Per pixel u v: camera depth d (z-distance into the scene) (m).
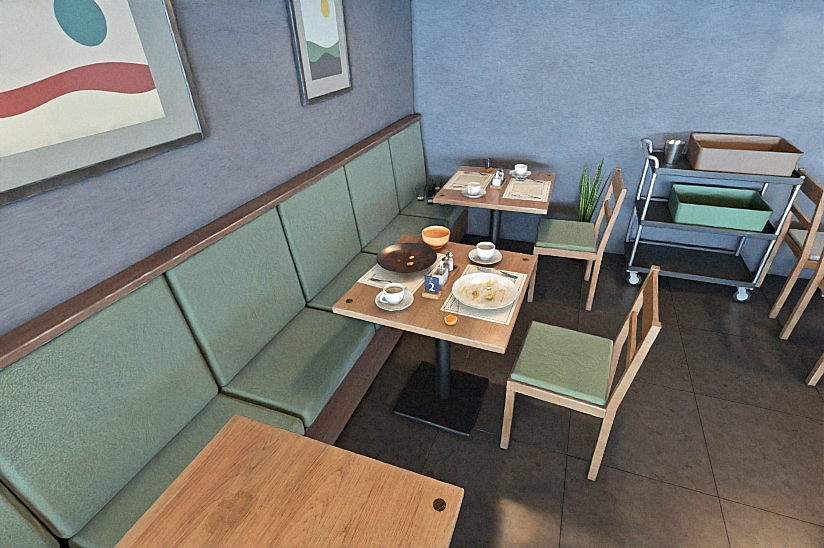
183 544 0.939
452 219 3.154
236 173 1.778
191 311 1.546
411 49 3.246
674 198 2.878
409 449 1.981
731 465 1.867
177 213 1.542
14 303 1.120
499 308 1.654
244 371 1.804
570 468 1.876
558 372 1.738
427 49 3.226
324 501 1.014
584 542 1.614
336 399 1.865
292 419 1.582
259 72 1.808
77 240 1.240
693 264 3.038
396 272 1.908
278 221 1.941
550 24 2.873
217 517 0.988
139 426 1.389
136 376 1.367
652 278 1.616
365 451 1.979
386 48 2.859
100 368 1.262
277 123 1.966
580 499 1.756
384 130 2.963
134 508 1.307
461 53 3.157
